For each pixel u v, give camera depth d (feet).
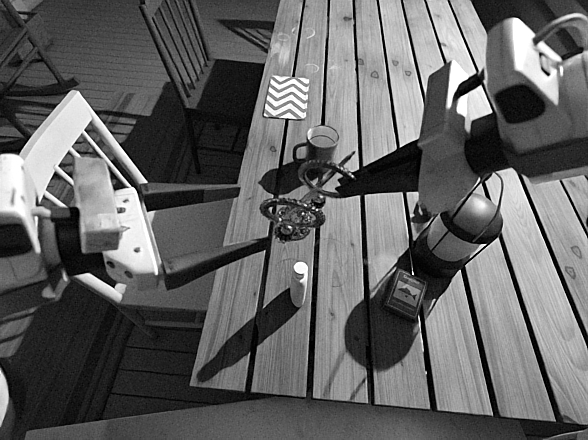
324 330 2.005
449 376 1.886
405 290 2.102
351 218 2.482
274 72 3.517
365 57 3.755
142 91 7.106
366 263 2.304
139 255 0.928
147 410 3.796
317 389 1.822
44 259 0.826
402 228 2.449
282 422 2.193
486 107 3.318
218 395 3.910
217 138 6.377
